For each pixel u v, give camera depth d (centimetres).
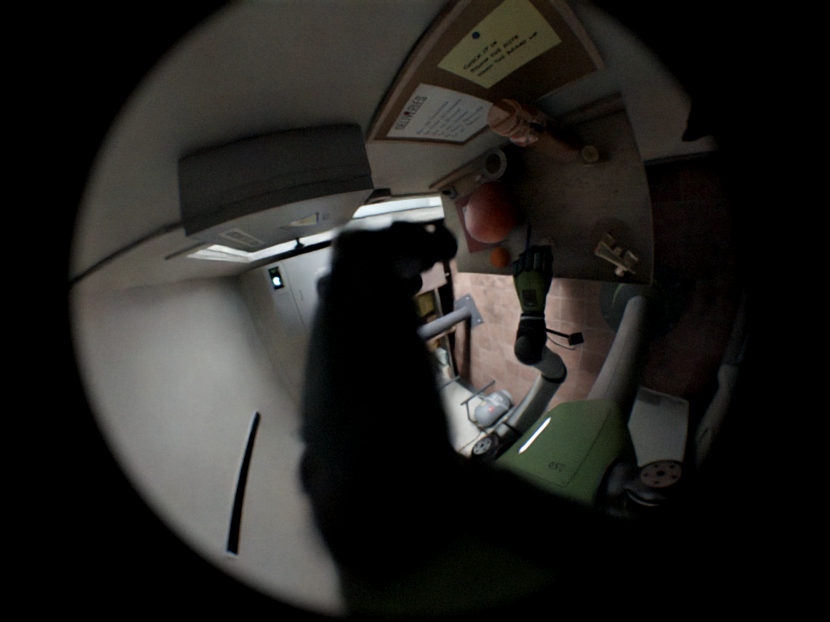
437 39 10.8
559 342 134.4
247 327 179.3
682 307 48.3
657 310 57.9
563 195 37.4
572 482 17.0
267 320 207.8
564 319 126.6
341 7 6.4
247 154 19.2
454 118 27.7
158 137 8.9
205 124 12.3
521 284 39.6
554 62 12.4
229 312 147.7
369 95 19.9
